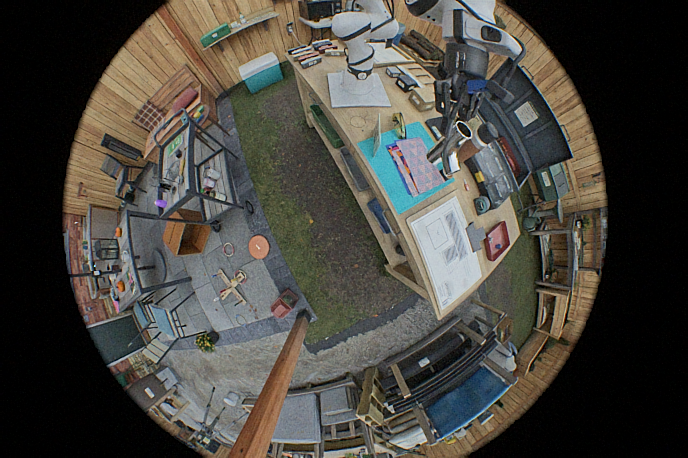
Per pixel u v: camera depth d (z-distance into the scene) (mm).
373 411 692
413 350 1166
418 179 568
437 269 537
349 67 491
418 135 607
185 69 846
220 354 1232
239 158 1503
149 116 940
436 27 1224
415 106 622
